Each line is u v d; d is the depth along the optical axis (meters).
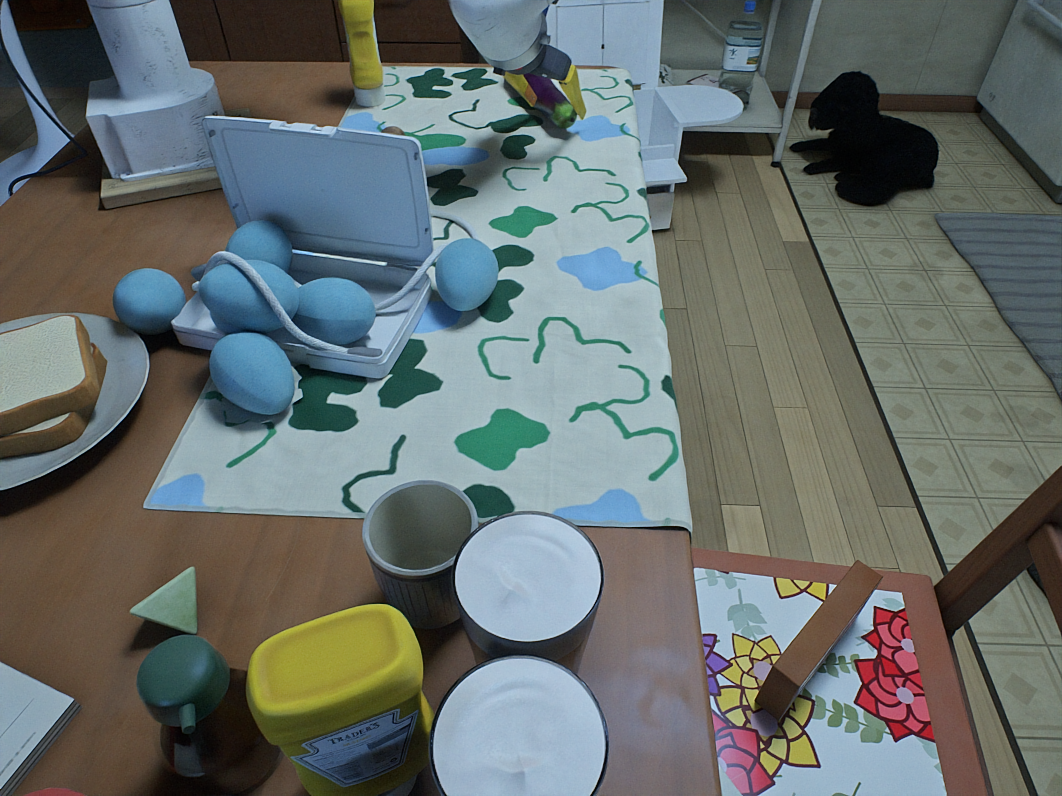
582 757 0.300
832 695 0.702
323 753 0.320
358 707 0.297
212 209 0.826
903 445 1.499
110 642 0.459
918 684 0.709
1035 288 1.865
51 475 0.555
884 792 0.641
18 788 0.399
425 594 0.415
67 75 2.889
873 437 1.515
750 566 0.806
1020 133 2.292
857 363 1.675
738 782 0.648
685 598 0.481
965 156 2.383
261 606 0.477
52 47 3.109
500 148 0.925
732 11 2.422
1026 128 2.262
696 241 2.030
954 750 0.668
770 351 1.705
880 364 1.673
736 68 2.207
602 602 0.479
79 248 0.773
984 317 1.793
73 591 0.485
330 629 0.311
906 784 0.645
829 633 0.664
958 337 1.740
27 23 3.290
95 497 0.540
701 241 2.030
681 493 0.538
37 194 0.853
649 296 0.704
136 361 0.614
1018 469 1.453
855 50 2.491
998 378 1.639
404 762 0.358
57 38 3.185
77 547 0.509
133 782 0.401
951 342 1.727
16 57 2.030
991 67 2.456
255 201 0.700
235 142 0.656
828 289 1.874
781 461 1.470
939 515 1.376
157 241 0.781
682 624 0.468
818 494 1.412
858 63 2.521
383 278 0.715
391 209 0.668
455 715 0.312
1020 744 1.081
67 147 0.937
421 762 0.366
